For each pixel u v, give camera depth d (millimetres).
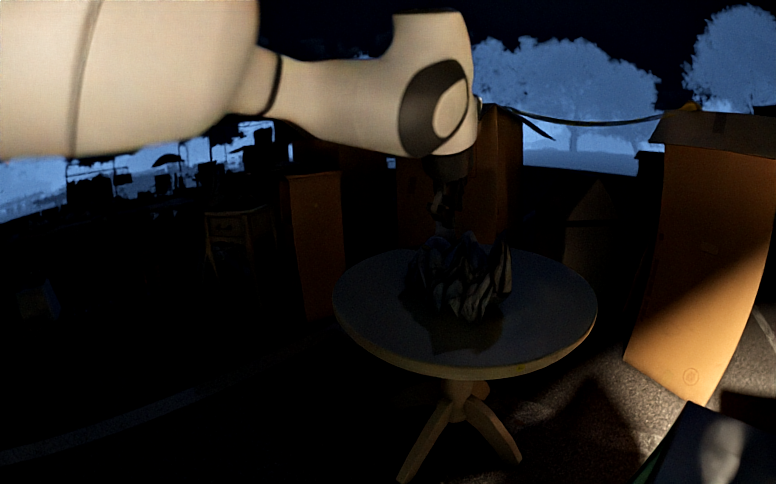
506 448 719
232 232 1688
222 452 746
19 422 358
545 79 24518
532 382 1101
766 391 445
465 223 1547
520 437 829
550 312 557
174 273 2351
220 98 107
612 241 1305
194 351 1306
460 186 483
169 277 2254
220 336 1475
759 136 386
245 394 1064
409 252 970
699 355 692
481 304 517
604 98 22290
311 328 1619
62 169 41329
